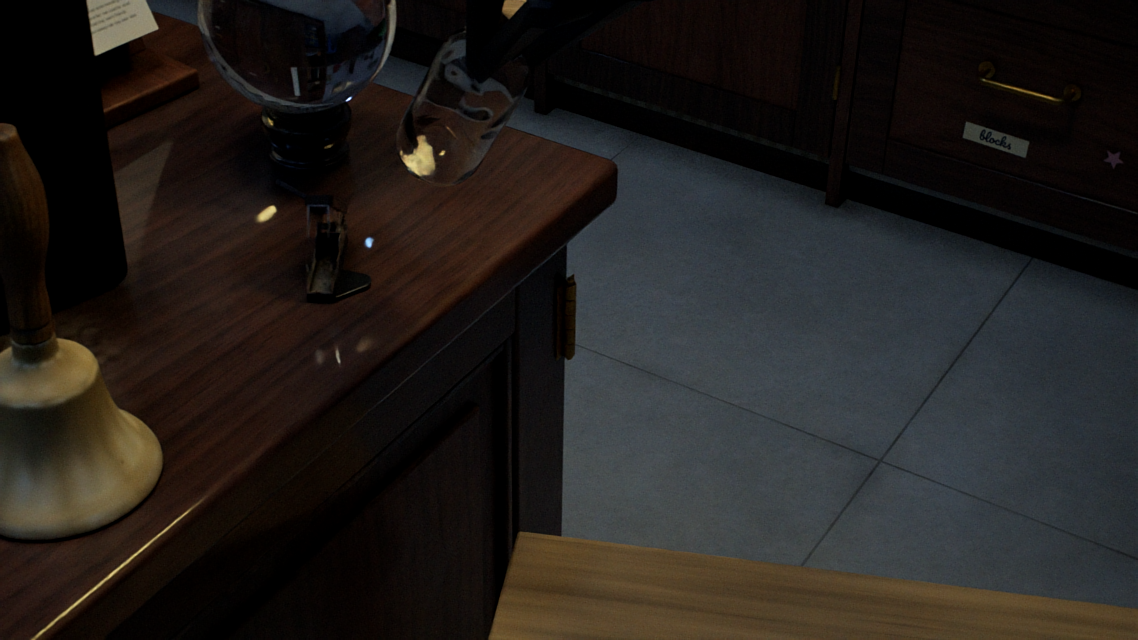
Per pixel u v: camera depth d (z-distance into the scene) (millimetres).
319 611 859
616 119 2588
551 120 2608
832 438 2001
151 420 743
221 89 988
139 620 728
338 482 830
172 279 831
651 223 2375
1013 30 2144
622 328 2174
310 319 805
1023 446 1993
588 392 2066
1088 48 2103
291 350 785
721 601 880
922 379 2095
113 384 763
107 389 760
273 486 739
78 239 796
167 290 823
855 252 2322
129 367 774
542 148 937
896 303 2225
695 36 2406
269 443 733
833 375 2099
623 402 2051
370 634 913
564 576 894
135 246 854
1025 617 874
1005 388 2082
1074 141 2172
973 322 2193
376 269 840
